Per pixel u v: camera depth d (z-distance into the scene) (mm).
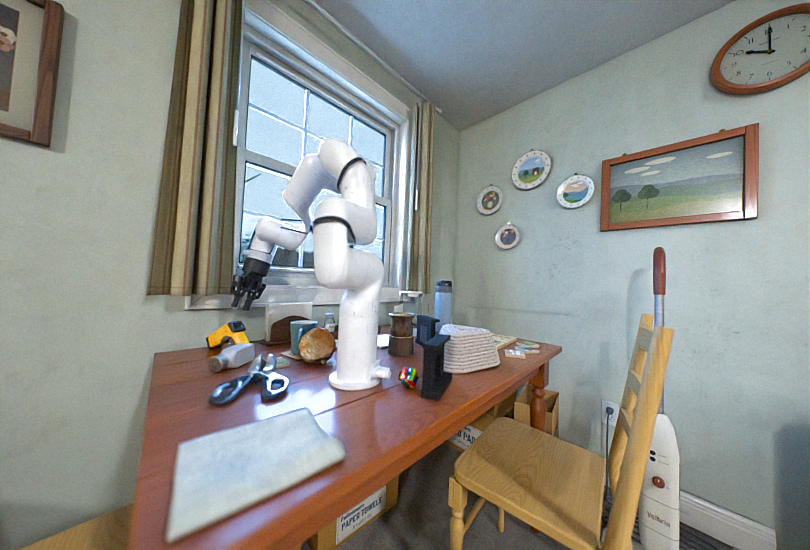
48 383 646
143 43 764
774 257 942
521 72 1434
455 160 1981
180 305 827
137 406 759
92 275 696
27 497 625
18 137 602
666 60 1181
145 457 317
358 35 1257
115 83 724
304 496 270
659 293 878
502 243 1696
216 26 781
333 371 640
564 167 1464
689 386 1074
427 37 1253
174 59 739
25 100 617
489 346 731
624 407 757
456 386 579
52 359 650
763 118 977
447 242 1909
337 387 540
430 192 1521
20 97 612
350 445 357
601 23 1153
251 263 804
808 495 867
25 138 609
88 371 692
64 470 665
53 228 651
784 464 903
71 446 672
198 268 751
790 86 938
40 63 623
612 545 489
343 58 1237
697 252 1079
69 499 671
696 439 1052
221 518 242
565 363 1405
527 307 1568
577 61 1350
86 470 691
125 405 741
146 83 769
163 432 368
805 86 915
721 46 1063
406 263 1572
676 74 1155
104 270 712
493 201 1761
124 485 741
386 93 1444
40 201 636
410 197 1507
